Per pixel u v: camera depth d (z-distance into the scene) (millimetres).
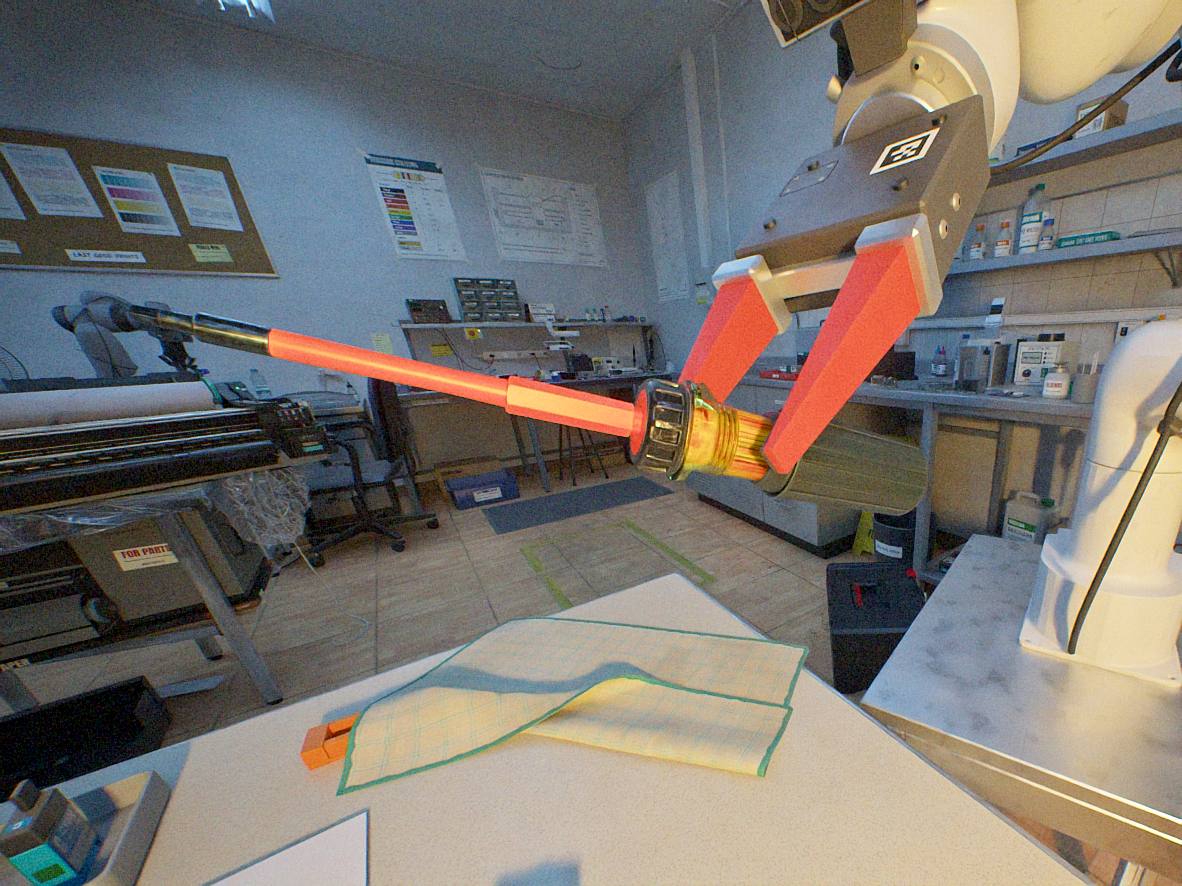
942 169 169
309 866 275
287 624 2045
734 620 508
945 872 266
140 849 284
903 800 308
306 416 1578
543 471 3663
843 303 156
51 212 2479
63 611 1248
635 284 4396
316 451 1609
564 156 3793
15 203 2411
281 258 3019
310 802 319
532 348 4019
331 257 3153
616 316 4369
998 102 225
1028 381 1677
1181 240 1349
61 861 262
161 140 2631
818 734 360
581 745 357
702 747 339
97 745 1436
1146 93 1487
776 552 2578
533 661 451
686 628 497
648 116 3612
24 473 1181
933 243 171
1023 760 337
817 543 2374
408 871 275
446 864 278
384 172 3194
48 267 2515
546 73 3237
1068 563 444
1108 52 256
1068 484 1991
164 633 1418
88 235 2565
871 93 215
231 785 333
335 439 2414
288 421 1544
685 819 300
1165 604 393
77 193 2510
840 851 279
